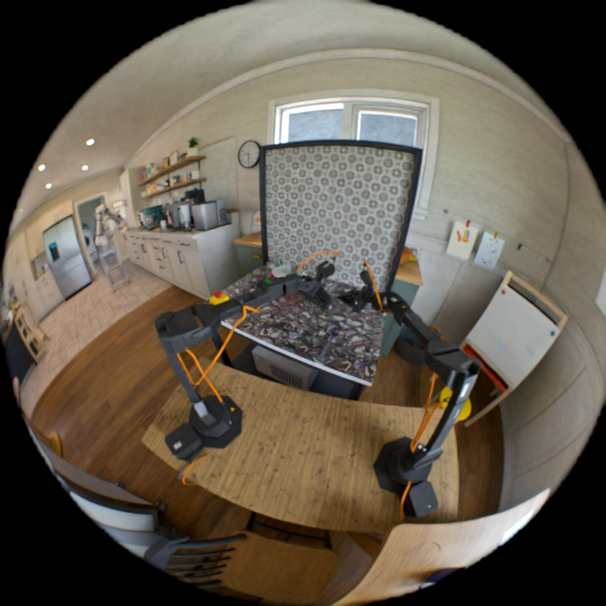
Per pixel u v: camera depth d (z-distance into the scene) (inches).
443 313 56.36
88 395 29.27
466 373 9.83
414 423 20.53
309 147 28.22
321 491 13.75
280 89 35.24
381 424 20.95
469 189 33.55
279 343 26.03
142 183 78.14
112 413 29.55
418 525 6.51
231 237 73.78
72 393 25.22
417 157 21.26
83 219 112.04
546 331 19.80
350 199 31.42
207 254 64.93
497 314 33.45
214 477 13.52
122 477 15.53
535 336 22.67
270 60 24.48
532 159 14.88
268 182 35.76
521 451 16.95
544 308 29.14
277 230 41.89
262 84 34.77
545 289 28.91
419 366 57.11
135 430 29.06
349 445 18.70
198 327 11.84
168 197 86.18
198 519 15.91
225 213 66.30
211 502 20.85
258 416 21.46
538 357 20.95
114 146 45.37
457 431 35.34
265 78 32.75
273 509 11.49
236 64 23.31
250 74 31.07
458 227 39.34
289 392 25.05
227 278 79.77
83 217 110.79
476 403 41.56
